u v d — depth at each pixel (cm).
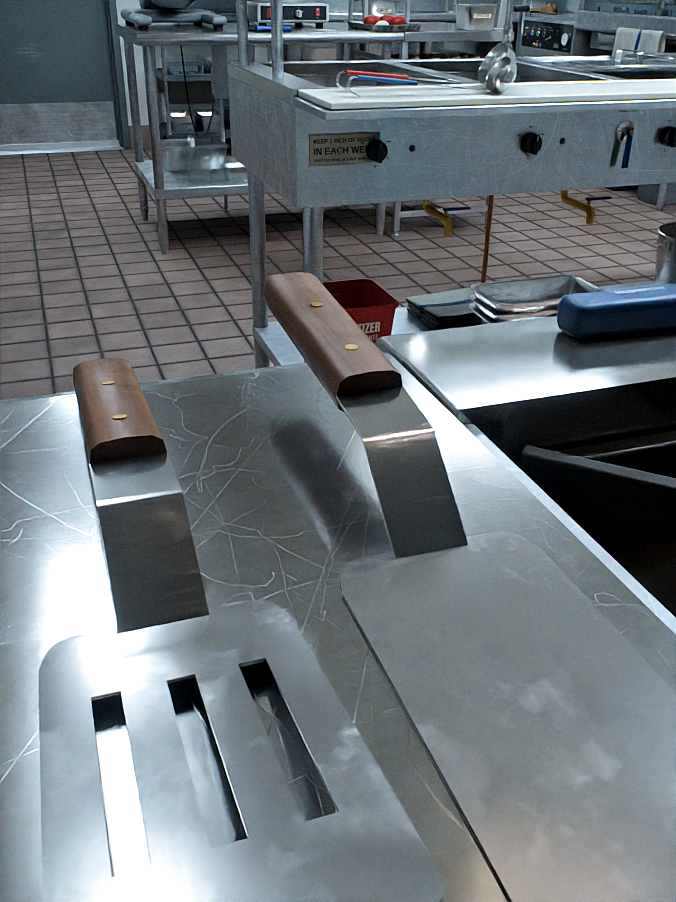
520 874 19.4
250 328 300.9
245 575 29.0
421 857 17.4
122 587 26.9
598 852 19.9
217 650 25.0
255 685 24.6
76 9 557.6
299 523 31.8
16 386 256.5
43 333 293.9
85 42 568.0
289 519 32.0
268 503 33.0
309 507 32.8
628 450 44.2
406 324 240.5
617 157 190.3
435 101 152.7
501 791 21.3
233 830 20.4
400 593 28.1
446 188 180.3
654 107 167.3
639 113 187.0
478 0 623.4
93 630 26.5
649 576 44.4
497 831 20.3
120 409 33.7
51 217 430.9
